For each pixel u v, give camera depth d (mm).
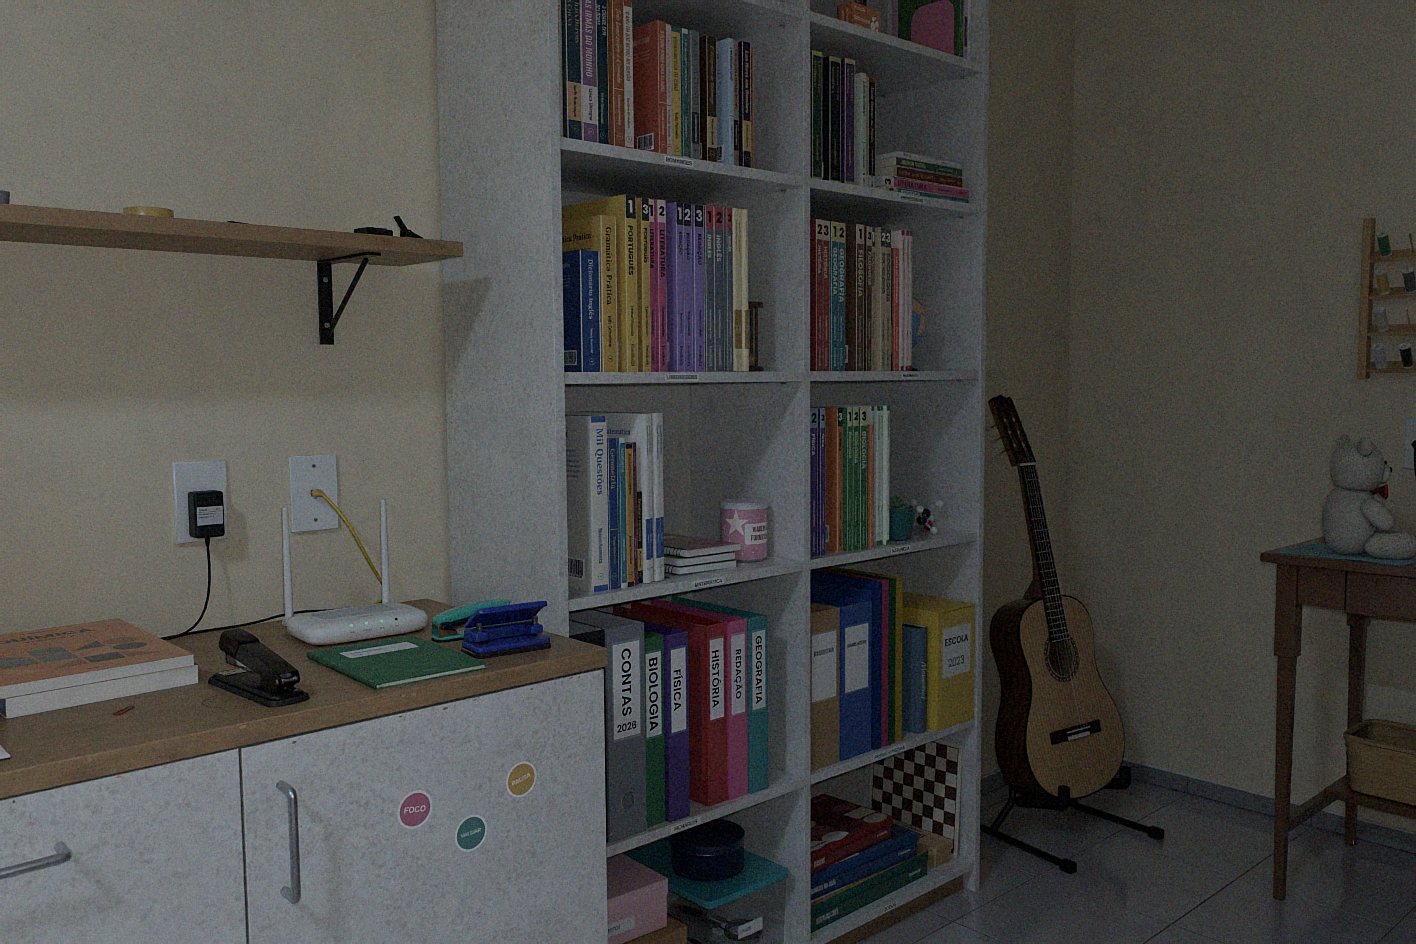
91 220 1384
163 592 1653
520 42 1706
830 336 2135
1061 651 2940
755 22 2027
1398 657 2697
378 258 1745
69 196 1544
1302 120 2781
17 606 1529
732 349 1966
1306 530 2831
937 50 2268
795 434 2083
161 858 1182
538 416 1730
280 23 1722
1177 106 3004
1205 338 2986
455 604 1947
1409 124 2614
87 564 1584
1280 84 2813
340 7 1782
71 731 1205
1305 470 2824
